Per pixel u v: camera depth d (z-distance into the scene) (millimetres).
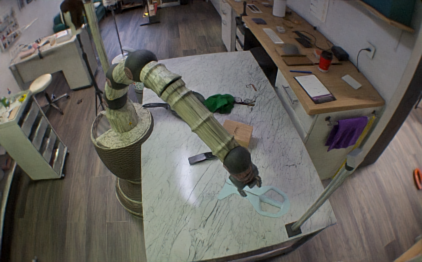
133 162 1187
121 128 1125
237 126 1111
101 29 4152
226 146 624
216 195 958
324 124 1166
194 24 3855
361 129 1154
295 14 1972
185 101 623
